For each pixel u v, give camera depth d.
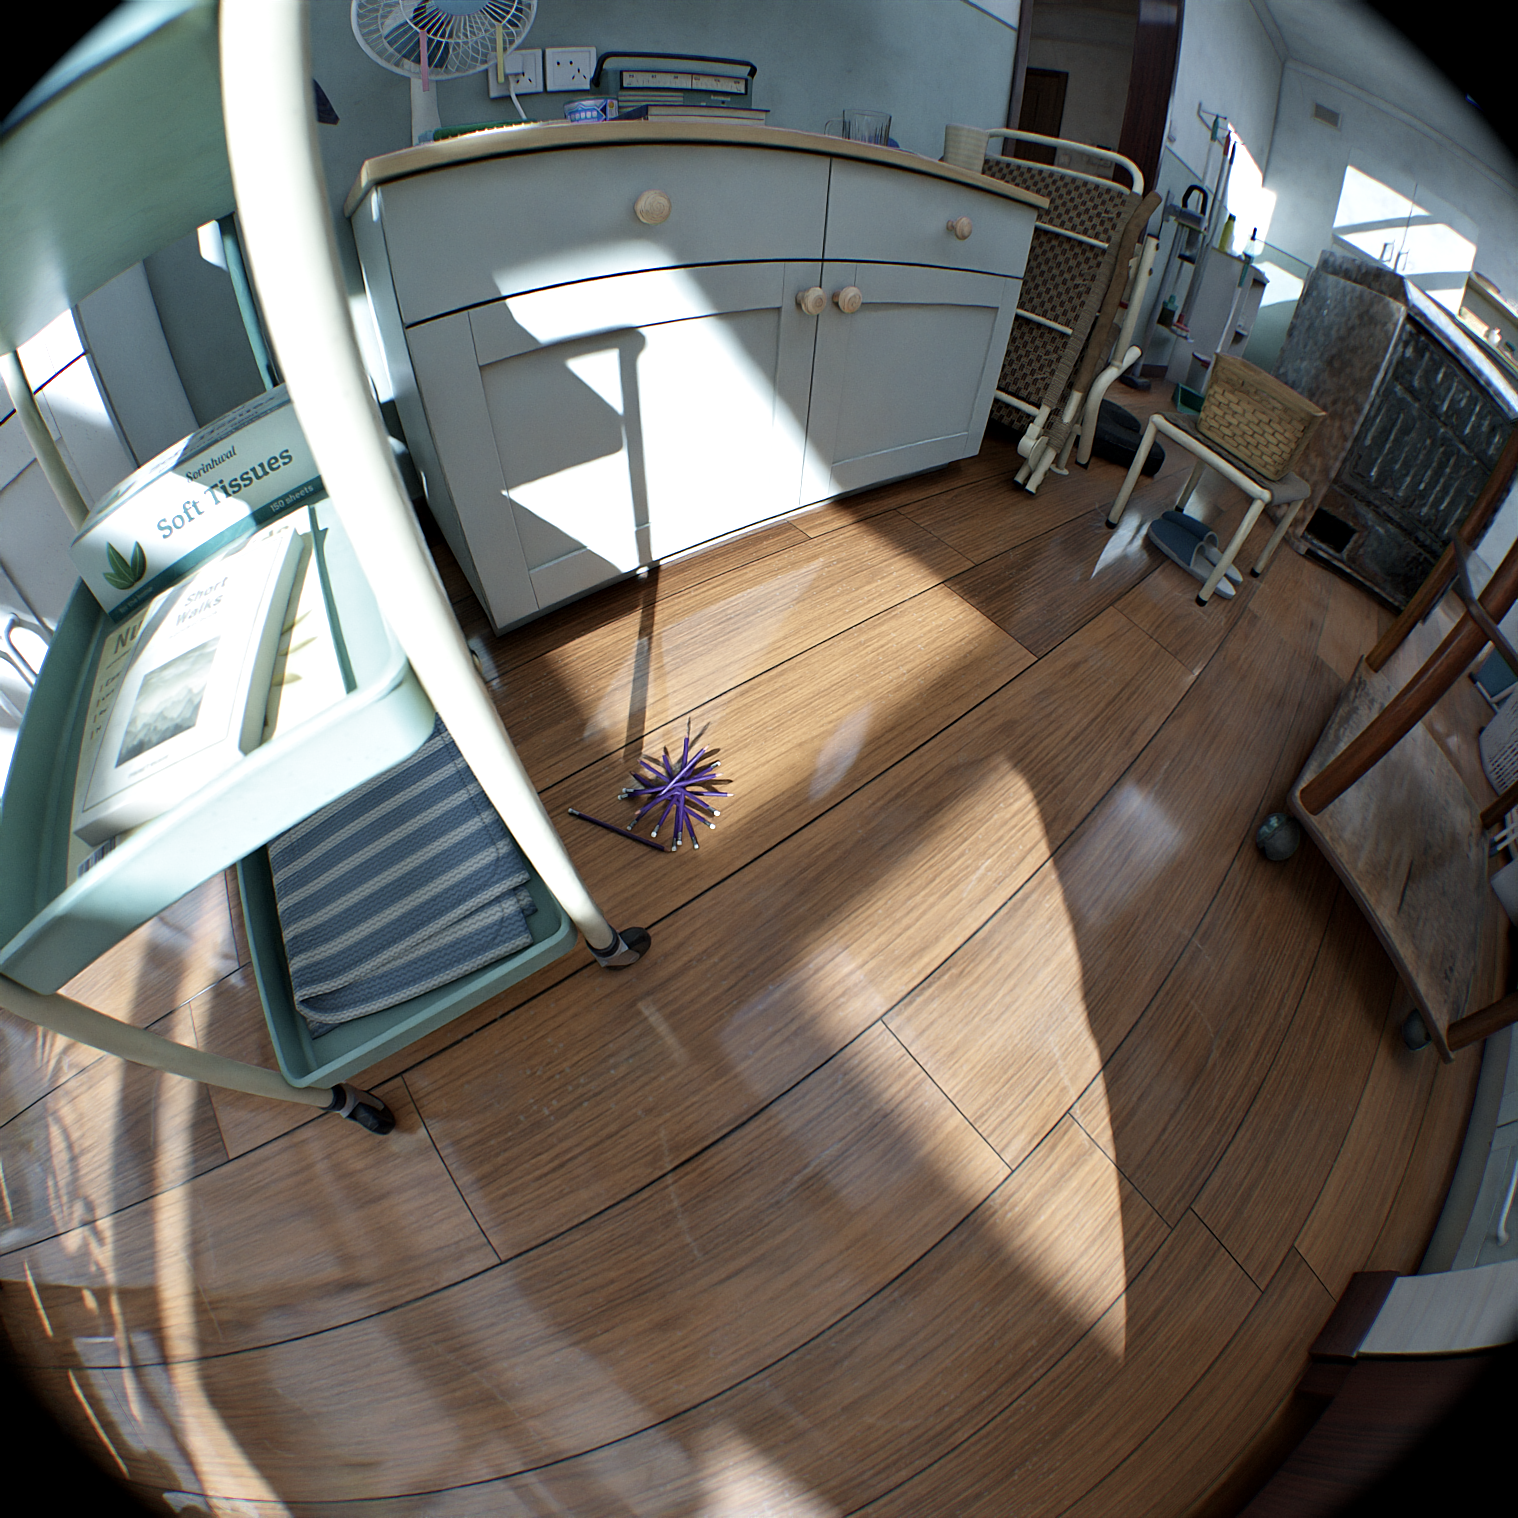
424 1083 0.427
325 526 0.296
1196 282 1.762
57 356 0.165
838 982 0.509
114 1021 0.156
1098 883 0.568
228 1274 0.252
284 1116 0.379
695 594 0.823
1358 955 0.481
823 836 0.600
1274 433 0.640
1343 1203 0.285
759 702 0.705
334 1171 0.359
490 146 0.270
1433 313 0.396
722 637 0.770
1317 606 0.989
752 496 0.789
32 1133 0.226
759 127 0.363
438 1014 0.346
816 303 0.562
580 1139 0.415
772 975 0.512
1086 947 0.525
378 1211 0.345
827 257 0.547
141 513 0.227
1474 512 0.373
